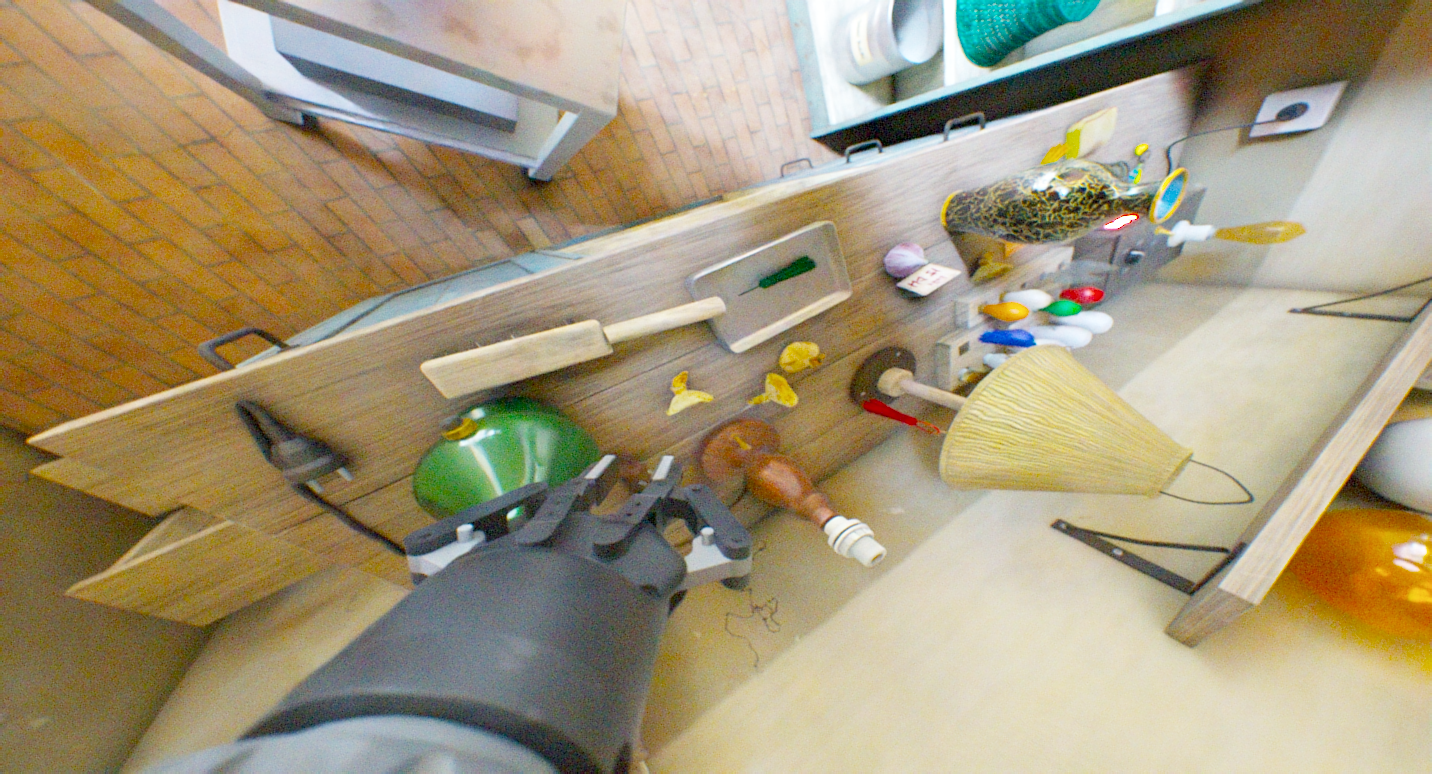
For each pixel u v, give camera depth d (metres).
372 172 0.836
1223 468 0.565
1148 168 0.830
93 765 0.561
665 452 0.505
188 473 0.286
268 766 0.052
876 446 0.770
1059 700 0.396
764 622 0.534
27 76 0.607
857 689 0.445
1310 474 0.392
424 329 0.319
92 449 0.258
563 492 0.187
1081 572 0.493
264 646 0.716
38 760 0.528
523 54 0.399
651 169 1.104
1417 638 0.373
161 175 0.706
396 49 0.373
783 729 0.430
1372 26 0.638
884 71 1.079
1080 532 0.532
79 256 0.701
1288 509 0.369
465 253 0.977
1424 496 0.413
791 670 0.477
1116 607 0.452
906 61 1.017
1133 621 0.437
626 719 0.084
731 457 0.522
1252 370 0.712
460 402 0.357
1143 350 0.834
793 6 1.077
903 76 1.208
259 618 0.783
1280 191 0.814
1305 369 0.684
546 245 1.057
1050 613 0.463
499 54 0.391
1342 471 0.387
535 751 0.071
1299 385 0.658
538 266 0.557
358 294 0.910
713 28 1.030
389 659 0.075
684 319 0.380
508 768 0.059
